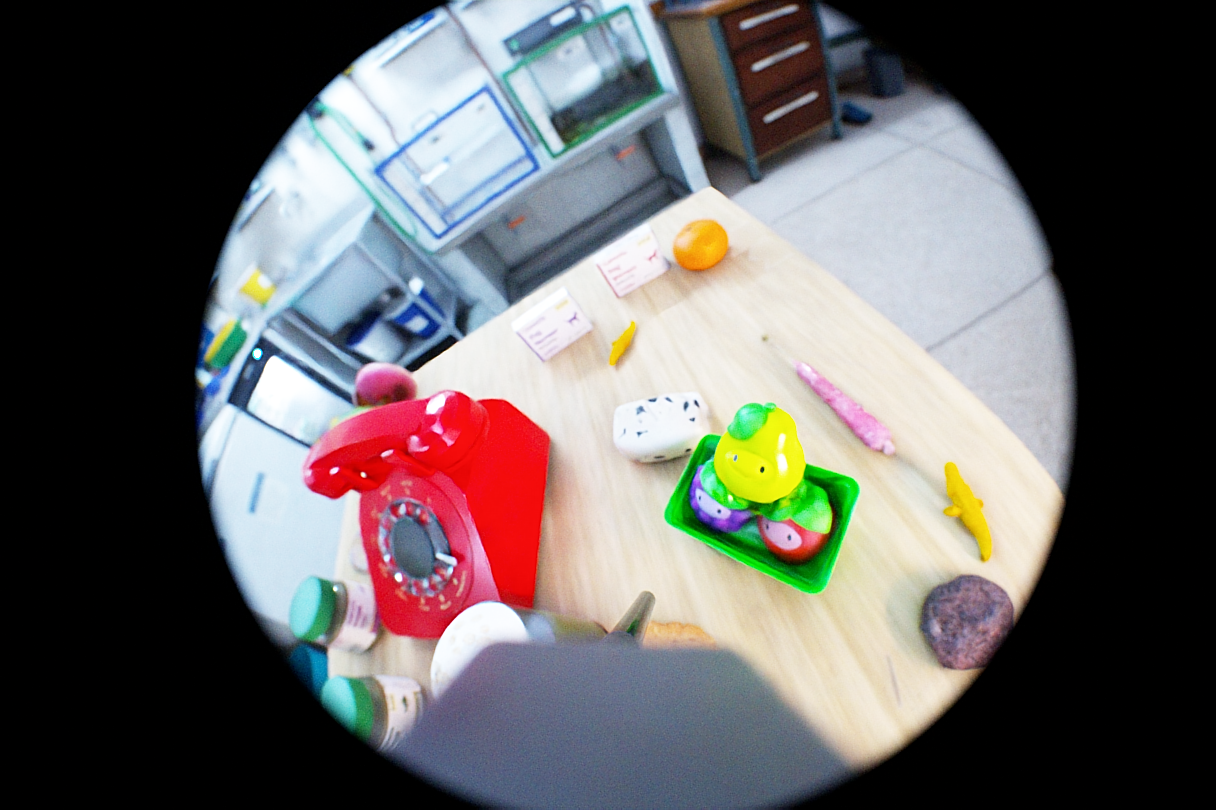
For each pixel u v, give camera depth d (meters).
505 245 2.471
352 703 0.246
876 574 0.236
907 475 0.259
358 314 2.402
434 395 0.285
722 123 1.976
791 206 1.815
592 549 0.333
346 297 1.888
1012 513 0.215
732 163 2.272
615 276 0.492
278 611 1.159
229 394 1.449
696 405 0.340
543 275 2.382
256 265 1.985
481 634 0.196
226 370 1.472
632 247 0.470
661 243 0.546
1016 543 0.205
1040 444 0.867
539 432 0.403
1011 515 0.215
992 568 0.206
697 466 0.288
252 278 1.851
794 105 1.783
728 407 0.353
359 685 0.267
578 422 0.423
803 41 1.556
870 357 0.320
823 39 1.563
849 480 0.229
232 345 1.574
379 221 2.110
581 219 2.505
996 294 1.137
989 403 0.988
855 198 1.662
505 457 0.349
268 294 1.956
